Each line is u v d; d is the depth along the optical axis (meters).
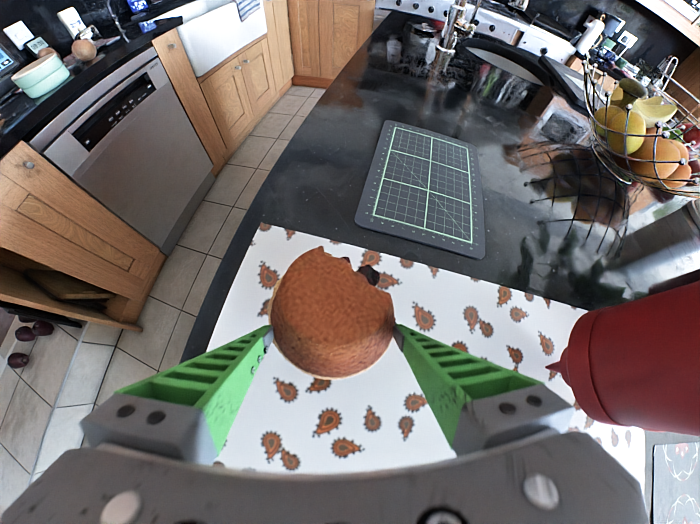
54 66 0.336
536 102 0.381
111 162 0.621
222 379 0.061
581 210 0.251
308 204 0.216
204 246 1.168
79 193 0.534
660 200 0.306
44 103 0.341
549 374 0.160
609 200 0.271
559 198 0.254
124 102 0.579
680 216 0.297
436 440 0.139
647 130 0.258
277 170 0.232
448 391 0.060
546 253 0.214
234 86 1.136
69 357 0.658
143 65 0.593
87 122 0.484
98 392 0.792
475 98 0.342
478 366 0.071
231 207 1.280
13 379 0.562
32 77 0.303
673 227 0.275
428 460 0.133
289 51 1.513
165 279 1.073
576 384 0.102
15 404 0.523
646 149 0.218
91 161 0.543
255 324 0.166
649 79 0.985
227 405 0.060
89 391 0.741
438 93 0.332
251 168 1.414
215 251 1.161
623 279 0.210
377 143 0.259
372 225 0.208
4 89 0.354
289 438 0.135
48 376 0.607
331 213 0.213
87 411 0.722
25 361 0.591
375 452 0.135
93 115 0.494
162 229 0.978
